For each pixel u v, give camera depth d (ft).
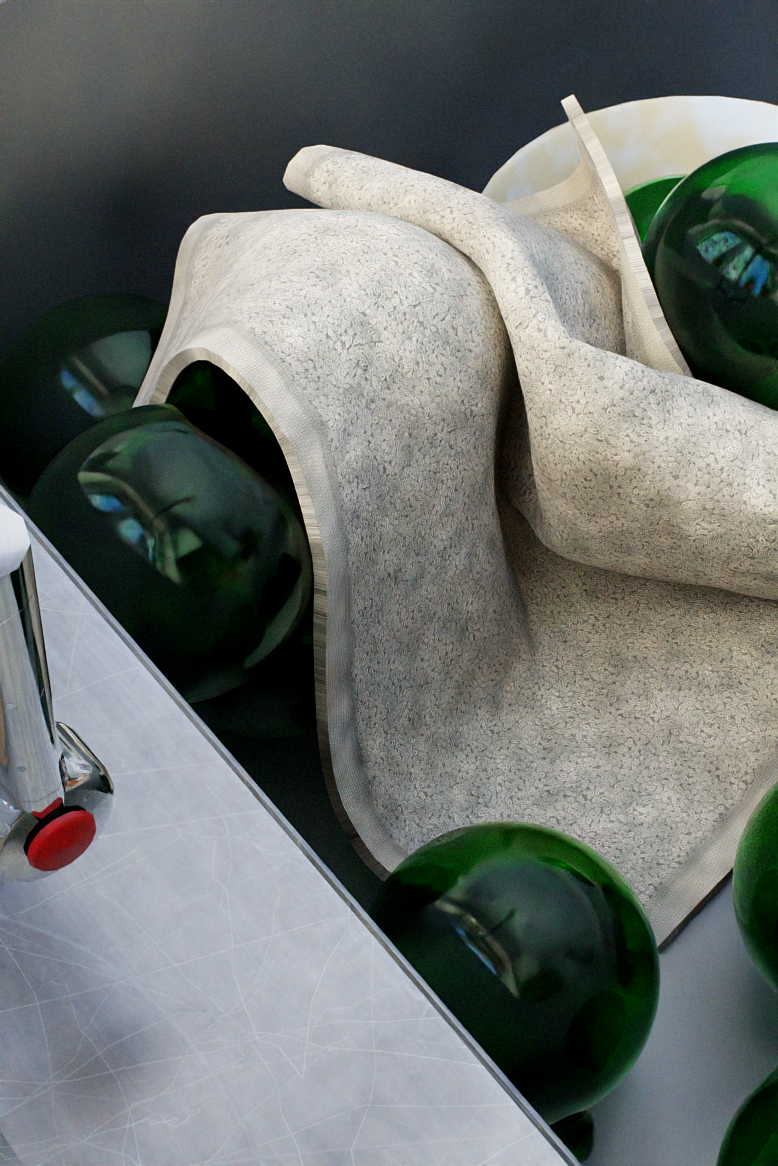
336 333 1.879
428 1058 1.343
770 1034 1.959
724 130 2.447
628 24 2.584
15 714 1.137
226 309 1.912
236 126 2.306
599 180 2.207
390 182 2.089
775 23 2.541
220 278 2.029
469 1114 1.319
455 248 2.036
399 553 1.954
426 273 1.943
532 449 2.025
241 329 1.858
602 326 2.087
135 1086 1.339
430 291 1.935
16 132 2.134
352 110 2.397
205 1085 1.337
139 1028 1.363
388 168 2.126
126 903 1.419
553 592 2.249
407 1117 1.320
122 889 1.426
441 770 2.072
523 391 1.989
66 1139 1.319
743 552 2.015
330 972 1.382
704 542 2.018
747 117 2.432
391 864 1.993
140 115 2.217
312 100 2.351
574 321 2.051
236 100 2.285
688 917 2.021
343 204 2.144
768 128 2.431
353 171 2.135
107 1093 1.336
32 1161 1.311
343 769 1.972
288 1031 1.358
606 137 2.440
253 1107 1.327
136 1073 1.344
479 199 2.037
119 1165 1.307
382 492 1.909
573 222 2.257
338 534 1.863
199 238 2.132
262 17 2.240
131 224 2.297
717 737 2.134
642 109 2.433
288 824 1.463
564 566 2.277
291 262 1.930
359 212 2.001
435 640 2.037
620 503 2.003
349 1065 1.342
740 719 2.146
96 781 1.255
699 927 2.029
